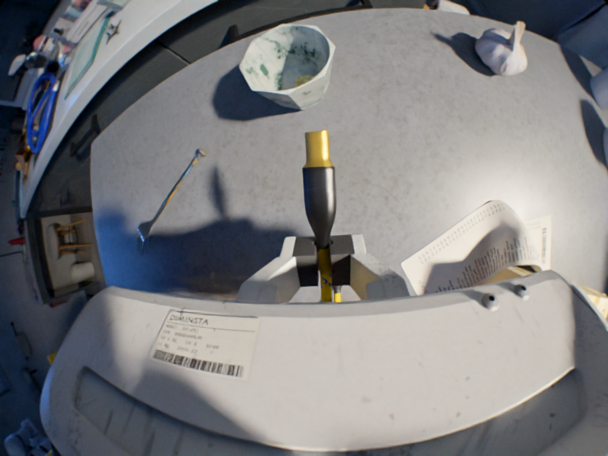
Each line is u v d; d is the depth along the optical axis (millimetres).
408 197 170
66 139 279
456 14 121
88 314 53
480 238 158
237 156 197
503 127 137
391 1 177
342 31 157
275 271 81
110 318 53
